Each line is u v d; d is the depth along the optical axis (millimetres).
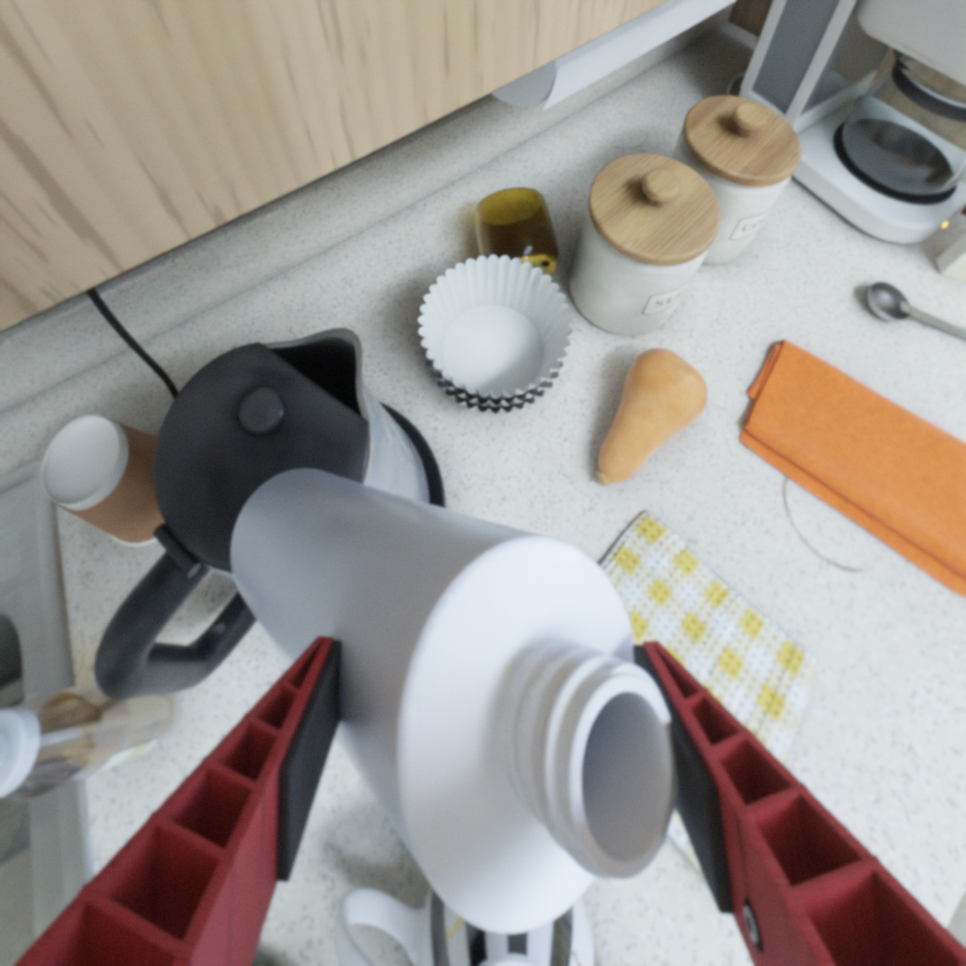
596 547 355
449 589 77
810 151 564
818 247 515
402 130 78
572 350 477
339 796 267
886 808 233
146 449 378
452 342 456
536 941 170
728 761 56
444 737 65
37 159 51
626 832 56
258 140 65
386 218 621
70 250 59
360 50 66
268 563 131
